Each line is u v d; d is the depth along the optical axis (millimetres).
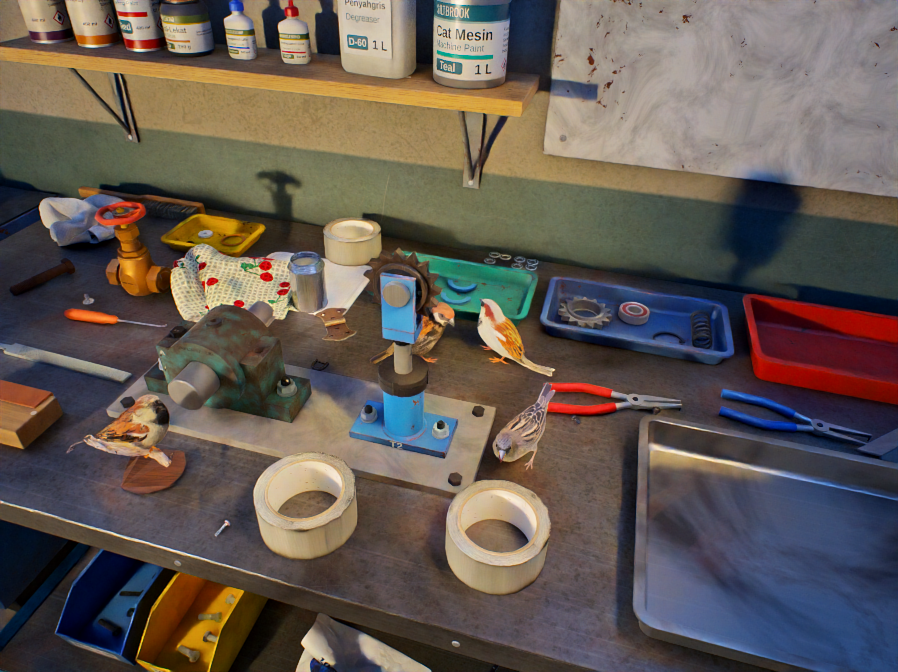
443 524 667
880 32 810
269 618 1296
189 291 987
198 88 1143
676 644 568
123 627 1267
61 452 734
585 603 598
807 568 633
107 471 712
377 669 1207
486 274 1064
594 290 1025
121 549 663
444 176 1110
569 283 1031
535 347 927
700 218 1030
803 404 840
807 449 717
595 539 657
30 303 983
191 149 1222
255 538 646
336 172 1164
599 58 918
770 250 1028
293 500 687
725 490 713
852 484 720
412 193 1147
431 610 588
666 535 661
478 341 935
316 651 1178
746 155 939
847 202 955
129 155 1271
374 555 634
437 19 859
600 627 579
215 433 749
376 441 741
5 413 741
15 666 1203
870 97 854
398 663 1219
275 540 617
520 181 1077
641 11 869
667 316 1000
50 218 1139
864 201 947
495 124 1033
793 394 856
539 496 701
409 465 717
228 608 1307
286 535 604
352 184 1170
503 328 858
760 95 889
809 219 984
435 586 608
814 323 970
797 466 728
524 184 1078
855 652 564
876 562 641
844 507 698
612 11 879
